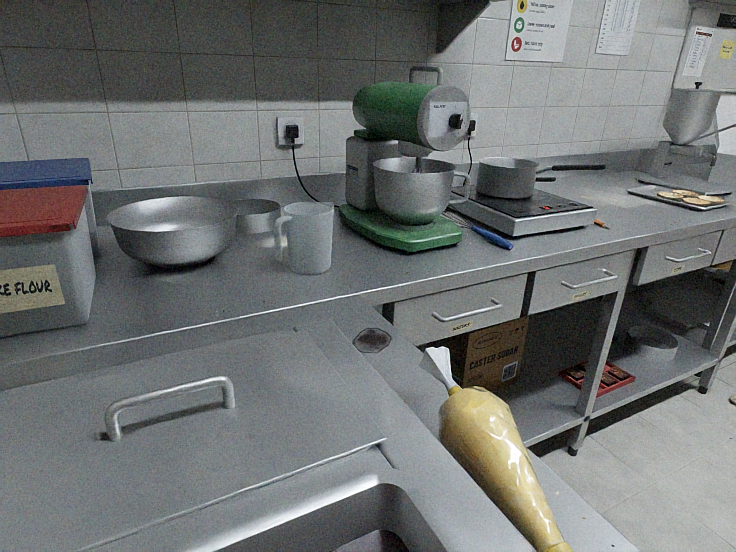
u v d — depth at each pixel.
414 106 1.074
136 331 0.814
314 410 0.415
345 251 1.194
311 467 0.358
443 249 1.228
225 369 0.466
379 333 0.831
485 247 1.251
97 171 1.284
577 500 0.518
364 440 0.383
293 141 1.469
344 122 1.560
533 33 1.771
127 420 0.396
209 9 1.264
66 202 0.833
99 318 0.851
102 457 0.359
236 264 1.097
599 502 1.597
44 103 1.176
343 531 0.347
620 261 1.390
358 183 1.349
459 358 1.689
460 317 1.097
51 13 1.118
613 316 1.531
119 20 1.183
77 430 0.384
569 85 1.957
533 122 1.941
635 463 1.762
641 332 2.211
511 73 1.798
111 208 1.313
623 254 1.383
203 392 0.433
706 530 1.510
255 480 0.343
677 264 1.550
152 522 0.310
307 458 0.364
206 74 1.319
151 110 1.289
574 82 1.963
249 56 1.352
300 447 0.374
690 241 1.533
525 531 0.450
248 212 1.444
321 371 0.468
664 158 2.017
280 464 0.358
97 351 0.755
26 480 0.337
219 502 0.329
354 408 0.419
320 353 0.497
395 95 1.143
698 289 2.836
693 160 2.535
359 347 0.788
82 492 0.329
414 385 0.698
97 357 0.740
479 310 1.123
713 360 2.056
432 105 1.049
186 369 0.464
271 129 1.458
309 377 0.458
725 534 1.499
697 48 2.215
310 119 1.504
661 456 1.798
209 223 1.208
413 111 1.075
